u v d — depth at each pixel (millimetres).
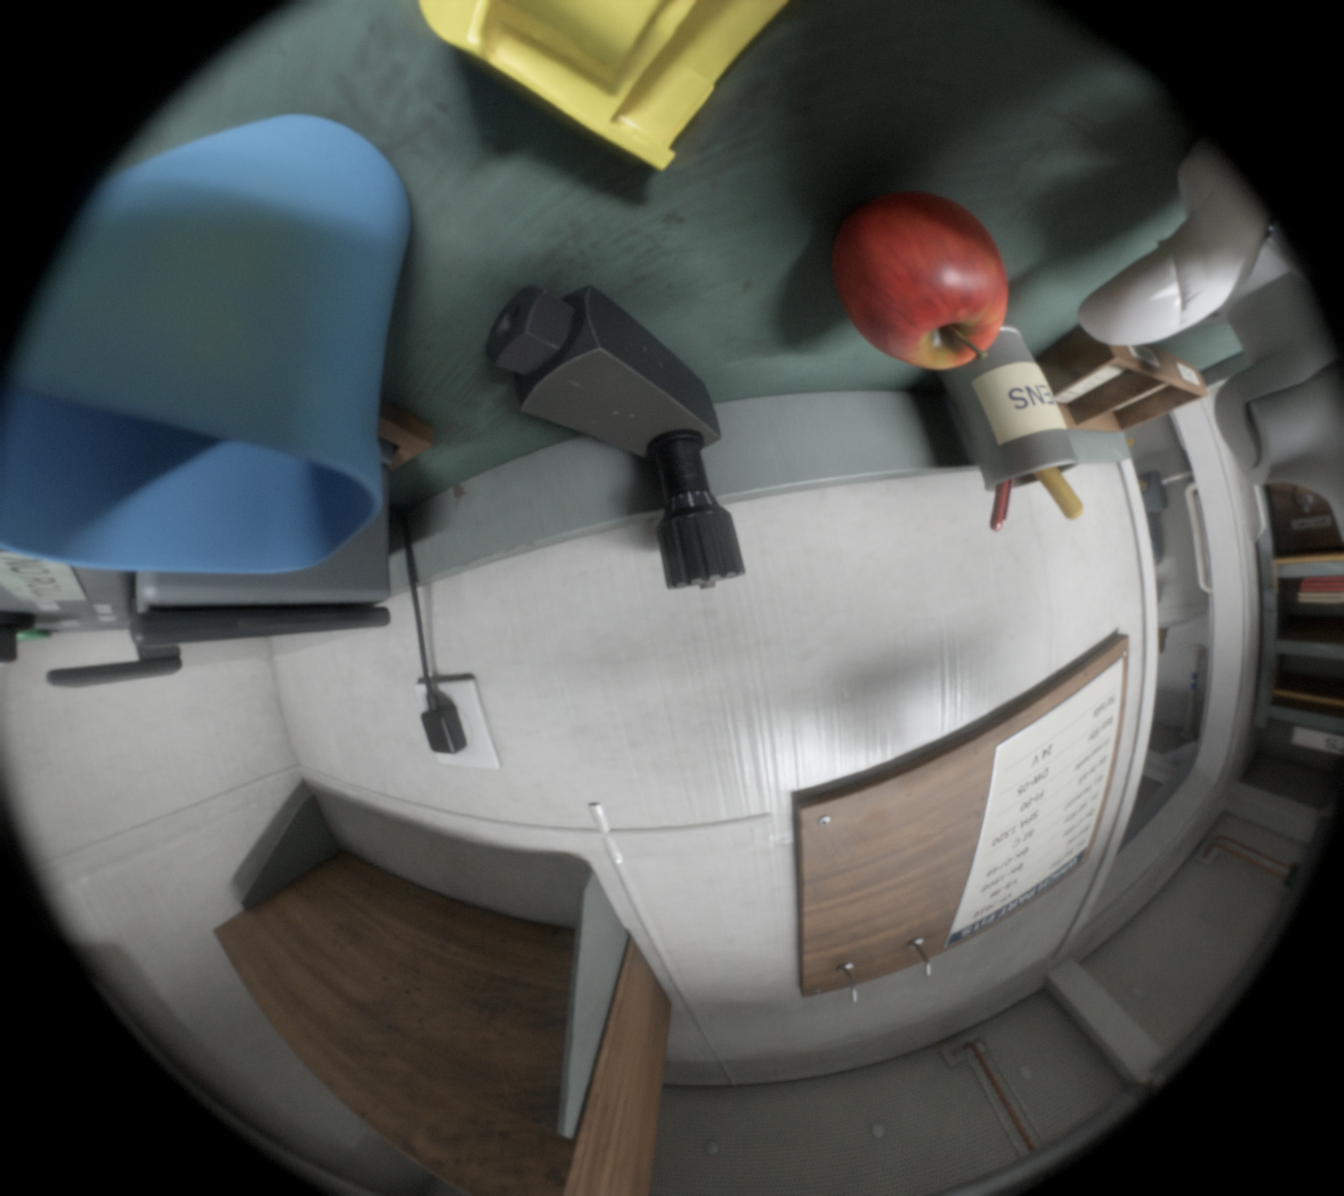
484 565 230
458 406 134
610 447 204
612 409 123
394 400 105
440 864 244
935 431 181
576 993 108
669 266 84
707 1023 201
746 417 196
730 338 134
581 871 226
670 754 221
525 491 209
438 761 243
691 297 103
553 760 230
